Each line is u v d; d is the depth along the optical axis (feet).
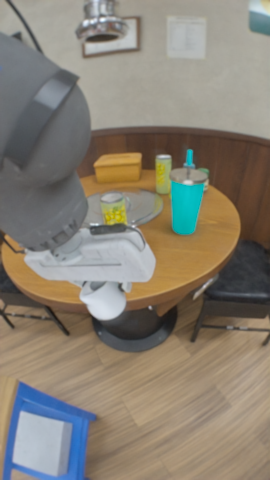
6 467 0.797
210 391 3.187
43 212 0.538
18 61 0.171
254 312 2.998
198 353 3.657
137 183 2.884
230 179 4.164
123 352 3.660
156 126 3.364
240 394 3.123
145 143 3.676
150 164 4.048
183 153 3.808
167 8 1.330
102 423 2.804
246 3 0.998
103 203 1.452
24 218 0.516
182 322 4.091
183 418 2.897
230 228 2.100
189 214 1.797
